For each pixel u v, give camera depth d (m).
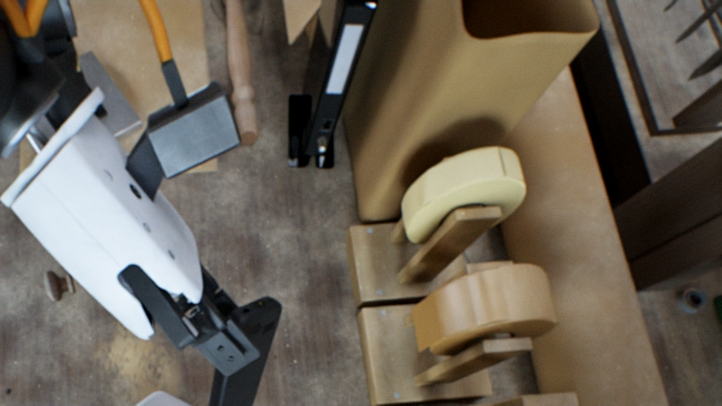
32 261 0.540
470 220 0.384
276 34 0.611
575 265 0.439
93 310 0.527
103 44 0.607
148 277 0.211
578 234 0.441
